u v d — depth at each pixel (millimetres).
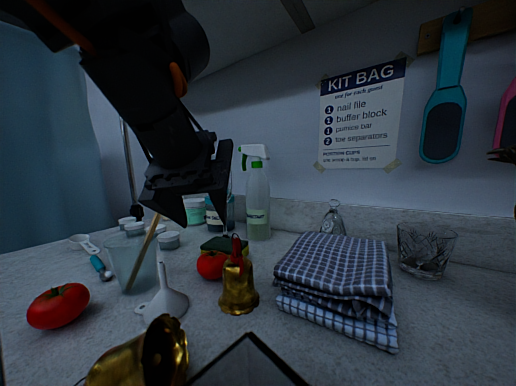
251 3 379
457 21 306
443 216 370
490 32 303
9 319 259
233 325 239
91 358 202
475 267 354
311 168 518
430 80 360
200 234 568
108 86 142
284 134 546
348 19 415
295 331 228
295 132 526
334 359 194
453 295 282
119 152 1195
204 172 206
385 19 381
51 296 239
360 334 206
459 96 312
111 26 126
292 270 253
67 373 188
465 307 258
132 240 535
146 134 176
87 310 272
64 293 243
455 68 309
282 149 557
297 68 494
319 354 200
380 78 400
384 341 197
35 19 127
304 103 499
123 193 1269
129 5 122
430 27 339
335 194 494
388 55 388
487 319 238
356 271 237
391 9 373
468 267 355
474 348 202
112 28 126
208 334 227
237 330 232
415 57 366
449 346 205
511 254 328
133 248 481
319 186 514
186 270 371
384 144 415
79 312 247
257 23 433
